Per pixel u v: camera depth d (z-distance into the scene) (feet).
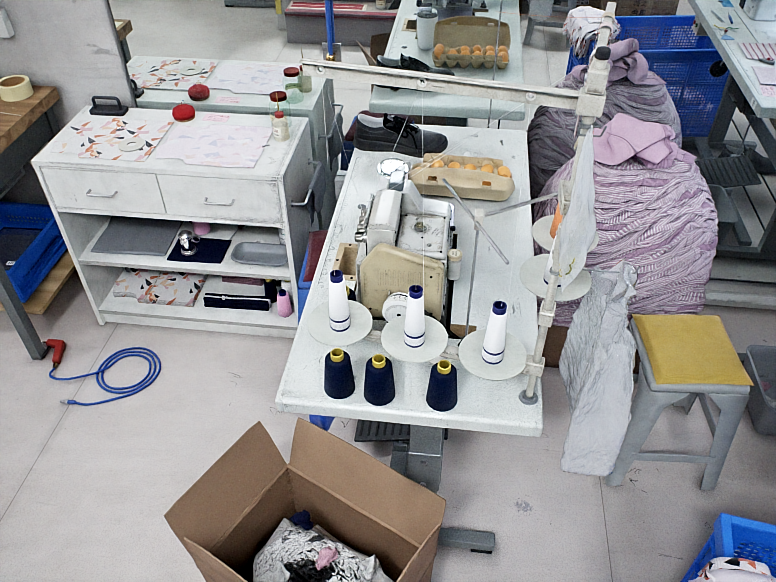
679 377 5.832
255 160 6.860
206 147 7.069
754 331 8.390
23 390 7.751
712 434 6.712
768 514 6.535
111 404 7.593
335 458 5.533
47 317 8.652
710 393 5.910
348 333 4.494
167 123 7.470
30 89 7.575
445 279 4.835
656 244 6.394
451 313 5.100
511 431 4.389
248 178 6.721
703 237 6.454
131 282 8.632
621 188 6.325
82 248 7.910
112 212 7.250
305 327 4.998
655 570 6.130
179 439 7.234
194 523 5.156
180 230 8.234
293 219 7.248
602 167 6.367
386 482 5.303
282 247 7.843
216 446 7.165
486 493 6.730
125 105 7.899
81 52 7.510
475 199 6.230
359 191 6.339
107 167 6.851
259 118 7.563
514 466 6.961
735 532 4.782
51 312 8.721
